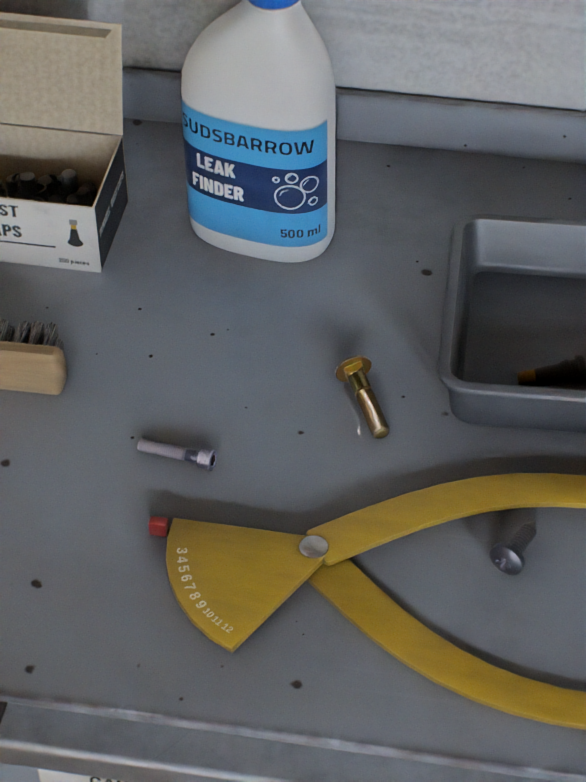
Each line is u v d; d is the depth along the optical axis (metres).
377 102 1.336
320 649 1.052
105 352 1.217
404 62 1.322
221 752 1.083
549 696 1.022
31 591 1.083
